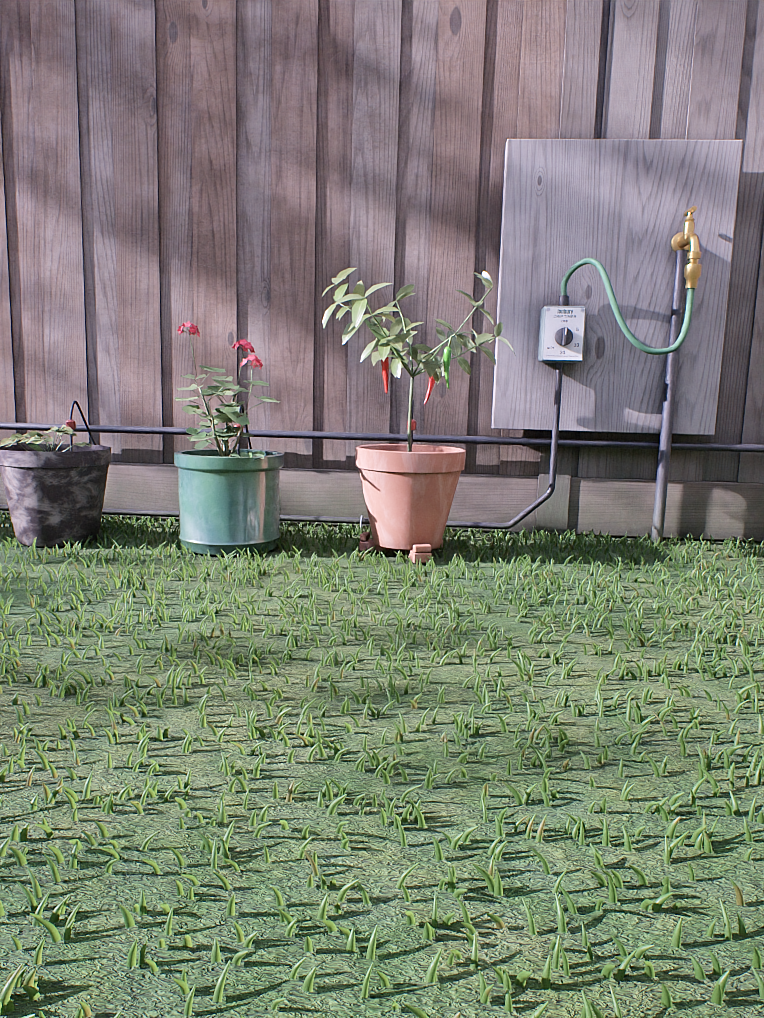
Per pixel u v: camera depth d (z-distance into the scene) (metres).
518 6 1.728
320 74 1.779
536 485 1.889
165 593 1.271
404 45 1.757
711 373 1.769
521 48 1.739
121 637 1.041
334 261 1.844
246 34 1.777
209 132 1.811
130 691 0.817
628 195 1.721
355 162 1.799
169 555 1.562
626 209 1.726
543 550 1.715
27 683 0.872
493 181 1.791
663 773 0.699
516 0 1.727
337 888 0.525
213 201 1.835
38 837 0.575
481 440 1.838
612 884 0.516
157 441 1.938
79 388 1.930
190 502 1.551
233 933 0.479
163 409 1.930
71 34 1.797
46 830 0.571
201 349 1.893
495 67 1.752
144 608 1.181
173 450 1.945
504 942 0.477
